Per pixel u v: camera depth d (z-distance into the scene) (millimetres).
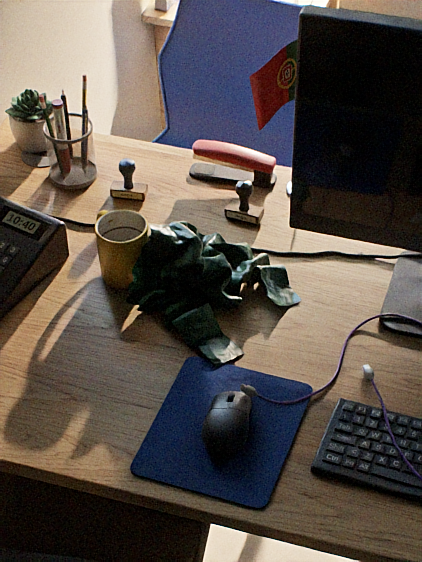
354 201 1653
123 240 1784
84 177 1928
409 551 1424
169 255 1709
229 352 1660
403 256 1795
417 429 1543
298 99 1563
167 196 1922
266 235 1849
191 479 1501
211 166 1963
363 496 1484
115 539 1773
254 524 1457
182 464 1518
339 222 1689
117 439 1555
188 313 1676
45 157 1997
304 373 1636
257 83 1813
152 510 1807
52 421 1579
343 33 1474
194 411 1583
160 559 1741
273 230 1857
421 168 1579
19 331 1702
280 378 1624
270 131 2387
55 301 1746
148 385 1623
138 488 1497
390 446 1525
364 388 1615
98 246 1723
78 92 2417
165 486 1498
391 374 1633
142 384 1625
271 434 1553
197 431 1558
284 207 1898
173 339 1687
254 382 1620
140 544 1761
